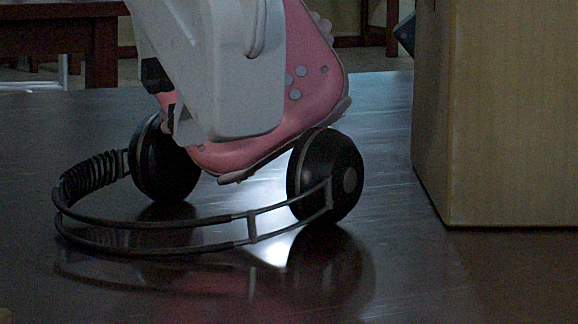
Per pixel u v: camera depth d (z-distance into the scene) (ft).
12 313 2.157
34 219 2.758
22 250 2.526
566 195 2.773
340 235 2.700
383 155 3.500
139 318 2.155
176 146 2.921
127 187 3.069
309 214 2.720
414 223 2.809
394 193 3.076
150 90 2.695
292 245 2.617
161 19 2.446
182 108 2.504
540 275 2.451
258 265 2.474
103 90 4.454
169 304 2.232
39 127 3.772
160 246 2.584
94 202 2.918
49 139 3.604
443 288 2.360
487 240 2.686
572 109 2.752
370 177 3.237
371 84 4.719
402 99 4.409
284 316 2.187
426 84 3.087
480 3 2.712
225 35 2.236
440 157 2.838
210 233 2.689
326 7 33.073
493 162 2.753
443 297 2.308
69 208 2.579
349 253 2.570
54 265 2.435
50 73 28.008
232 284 2.353
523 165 2.759
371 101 4.355
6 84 19.844
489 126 2.744
